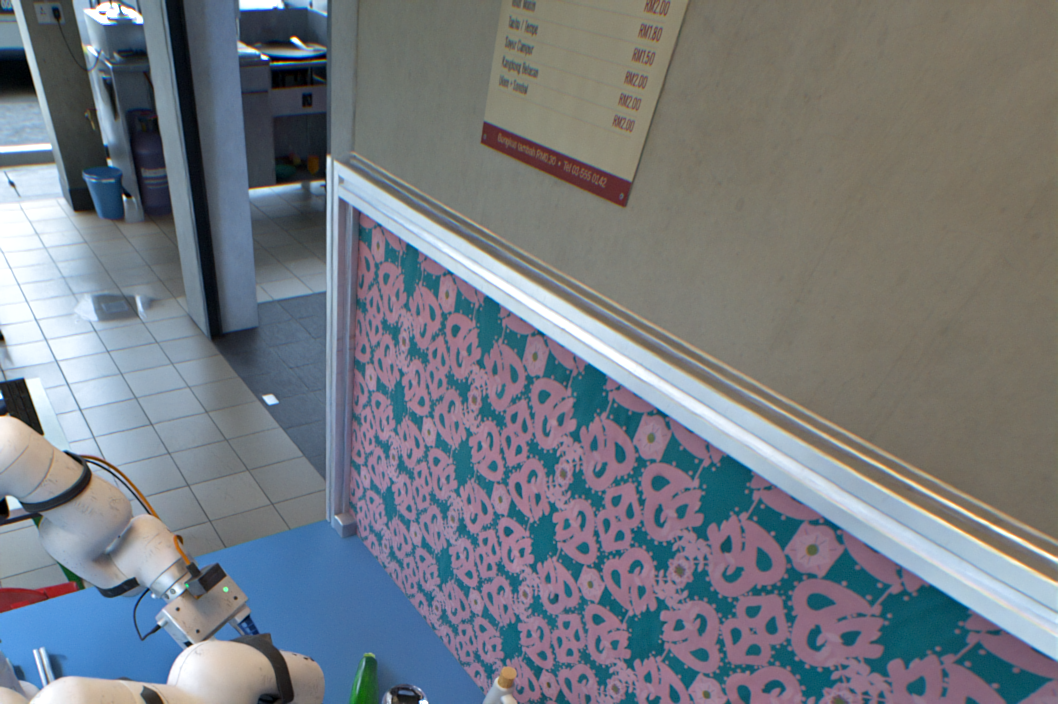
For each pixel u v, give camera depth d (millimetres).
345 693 1201
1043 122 807
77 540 844
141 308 4283
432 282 937
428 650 1271
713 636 710
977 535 453
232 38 3169
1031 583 433
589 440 774
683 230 1208
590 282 1421
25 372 3718
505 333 839
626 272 1337
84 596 1342
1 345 3911
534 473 880
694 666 747
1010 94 823
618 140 1259
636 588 786
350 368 1228
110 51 4644
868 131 944
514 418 878
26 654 1241
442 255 838
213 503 3003
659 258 1265
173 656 1246
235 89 3298
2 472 739
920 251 934
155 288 4486
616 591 817
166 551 917
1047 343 858
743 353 1183
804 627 615
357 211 1040
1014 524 461
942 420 970
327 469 1410
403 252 975
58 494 787
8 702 560
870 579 551
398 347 1073
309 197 5767
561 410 797
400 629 1304
